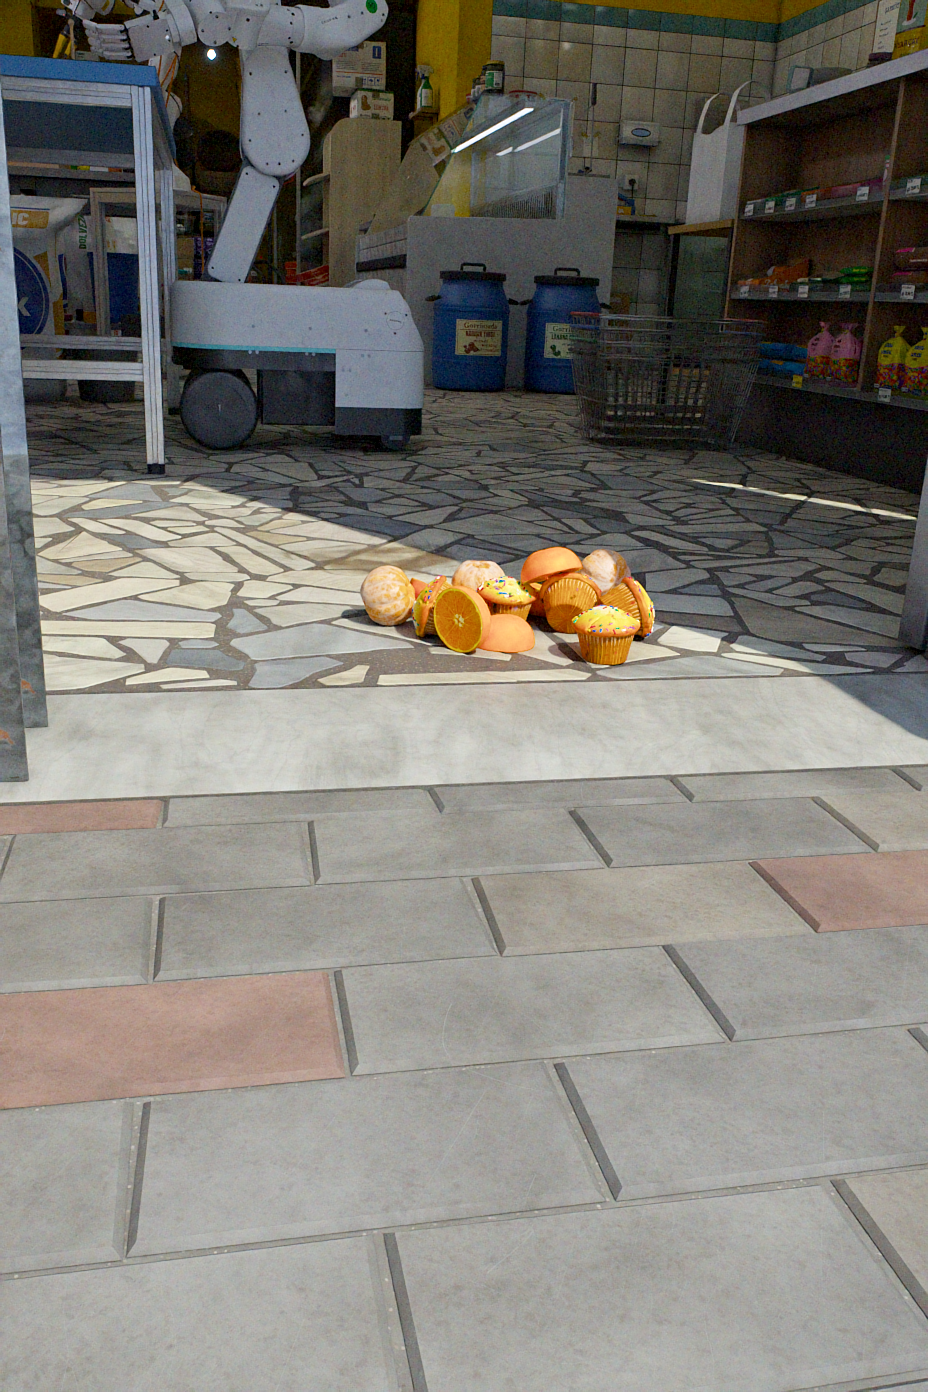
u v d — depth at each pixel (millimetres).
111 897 734
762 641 1361
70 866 762
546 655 1269
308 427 3346
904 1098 571
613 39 6755
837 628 1433
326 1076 573
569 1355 423
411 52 7871
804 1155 529
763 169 3310
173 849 792
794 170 3329
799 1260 470
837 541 1992
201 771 922
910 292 2529
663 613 1467
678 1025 622
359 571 1618
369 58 7379
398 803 880
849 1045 611
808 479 2745
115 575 1538
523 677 1190
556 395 4965
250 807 862
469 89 6686
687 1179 512
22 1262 454
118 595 1436
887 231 2632
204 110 11093
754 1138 539
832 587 1652
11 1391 399
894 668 1282
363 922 710
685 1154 527
